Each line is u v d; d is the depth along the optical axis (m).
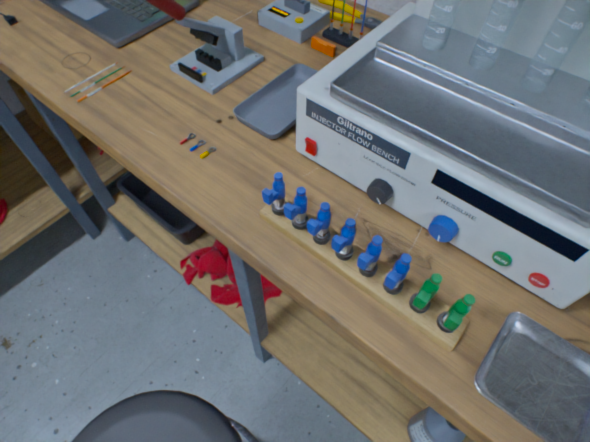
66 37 0.830
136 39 0.824
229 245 0.567
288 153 0.637
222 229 0.555
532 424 0.411
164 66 0.771
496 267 0.496
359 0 0.901
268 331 1.160
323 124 0.537
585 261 0.405
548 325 0.474
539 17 0.491
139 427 0.665
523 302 0.491
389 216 0.566
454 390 0.433
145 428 0.664
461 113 0.490
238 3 0.905
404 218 0.563
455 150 0.437
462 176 0.440
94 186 1.314
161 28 0.848
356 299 0.494
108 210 1.415
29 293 1.476
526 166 0.440
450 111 0.492
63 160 1.551
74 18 0.843
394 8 0.859
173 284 1.494
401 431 1.011
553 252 0.424
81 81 0.741
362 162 0.535
